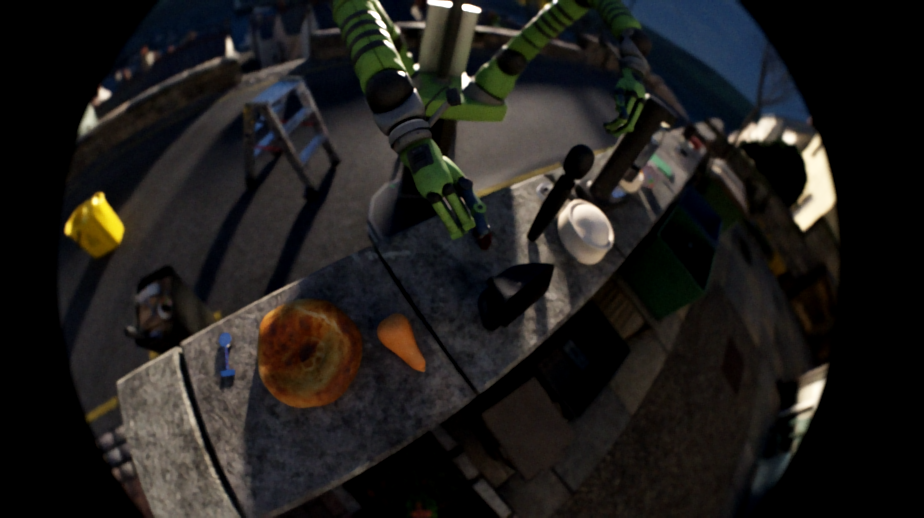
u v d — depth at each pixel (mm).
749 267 2928
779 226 3083
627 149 710
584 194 892
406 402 483
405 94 360
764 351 2009
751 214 3628
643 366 1650
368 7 354
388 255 647
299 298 546
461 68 1039
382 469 1046
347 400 462
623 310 1882
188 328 917
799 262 2772
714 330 1991
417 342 551
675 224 1337
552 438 970
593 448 1304
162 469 263
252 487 323
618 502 1108
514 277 517
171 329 778
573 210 760
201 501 266
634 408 1470
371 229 1564
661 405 1502
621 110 385
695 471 1210
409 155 370
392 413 467
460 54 980
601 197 880
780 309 2661
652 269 1171
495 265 684
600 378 1320
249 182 1796
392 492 993
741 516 887
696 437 1371
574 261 744
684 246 1370
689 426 1422
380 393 483
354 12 344
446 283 635
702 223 1618
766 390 1688
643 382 1581
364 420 449
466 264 672
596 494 1143
